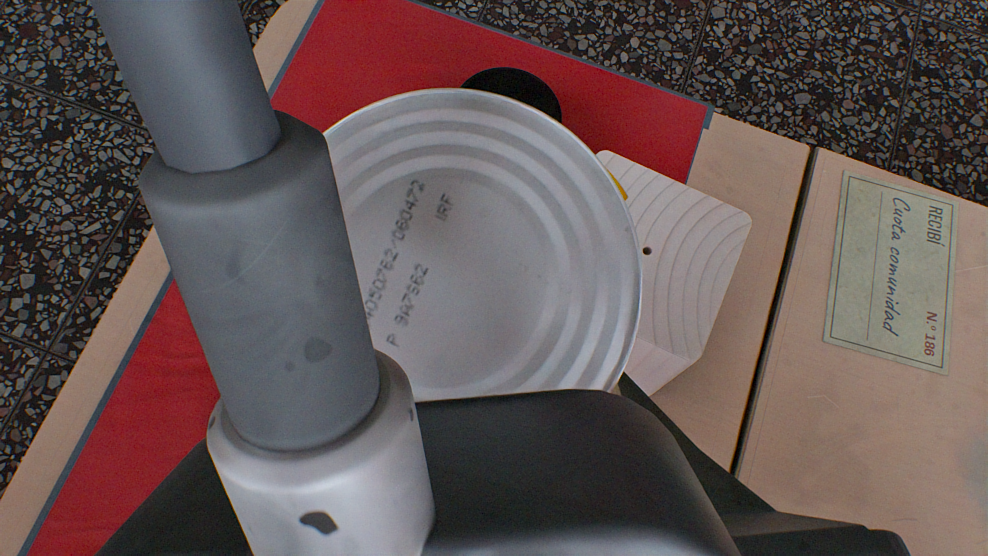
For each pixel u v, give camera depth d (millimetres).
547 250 151
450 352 151
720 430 493
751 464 487
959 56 1540
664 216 434
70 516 447
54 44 1396
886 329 522
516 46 576
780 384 505
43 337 1224
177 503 54
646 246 427
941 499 488
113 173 1323
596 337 149
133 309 492
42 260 1264
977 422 507
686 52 1493
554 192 152
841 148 1449
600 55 1475
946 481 492
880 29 1547
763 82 1484
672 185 441
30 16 1412
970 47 1550
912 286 534
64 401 470
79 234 1283
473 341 150
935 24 1562
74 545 443
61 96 1363
